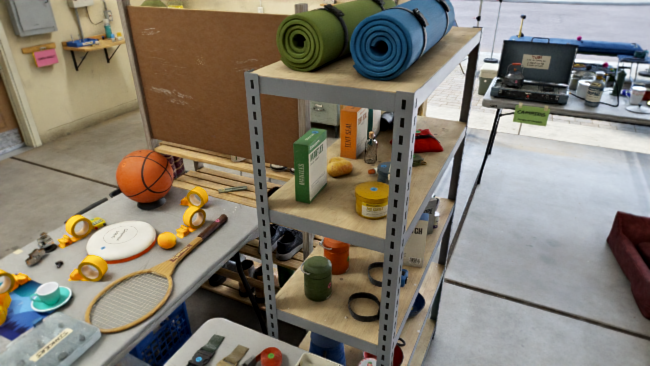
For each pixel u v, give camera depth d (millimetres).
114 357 1277
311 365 1225
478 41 1533
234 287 2501
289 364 1234
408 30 881
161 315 1428
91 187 3731
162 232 1817
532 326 2326
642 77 6746
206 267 1614
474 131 4808
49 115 4575
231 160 2055
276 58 1667
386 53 921
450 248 2947
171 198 2066
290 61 1023
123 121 5171
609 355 2157
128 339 1319
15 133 4414
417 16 961
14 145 4427
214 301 2509
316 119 4614
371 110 1493
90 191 3669
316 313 1313
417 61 1108
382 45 992
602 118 3085
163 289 1511
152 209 1979
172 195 2091
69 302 1459
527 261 2808
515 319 2371
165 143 2243
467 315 2399
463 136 1691
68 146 4519
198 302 2503
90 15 4760
